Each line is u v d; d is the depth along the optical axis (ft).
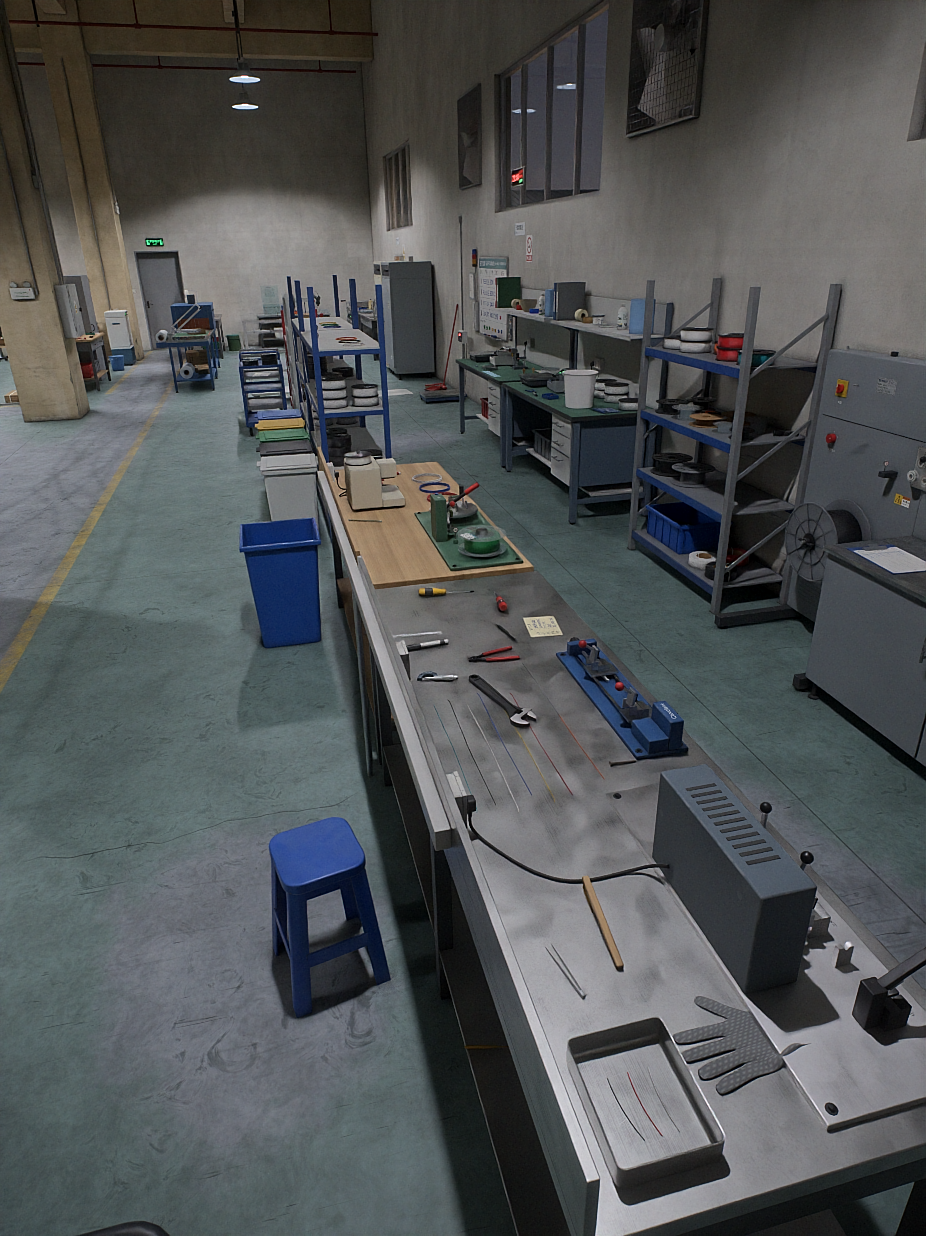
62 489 24.711
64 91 48.454
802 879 4.103
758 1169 3.513
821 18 13.035
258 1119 6.558
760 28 14.533
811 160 13.655
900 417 11.787
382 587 9.858
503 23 27.613
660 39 17.486
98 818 10.133
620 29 19.610
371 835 9.724
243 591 16.883
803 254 14.134
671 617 15.241
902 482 11.899
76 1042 7.239
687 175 17.472
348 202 60.313
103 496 23.881
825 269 13.640
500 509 21.819
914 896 8.630
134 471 26.601
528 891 5.063
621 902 4.961
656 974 4.465
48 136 54.288
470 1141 6.359
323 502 21.202
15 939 8.354
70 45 47.644
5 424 34.776
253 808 10.249
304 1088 6.793
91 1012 7.524
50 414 35.197
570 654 7.879
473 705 7.147
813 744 11.284
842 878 8.897
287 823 9.964
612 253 21.512
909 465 11.730
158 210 57.562
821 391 13.938
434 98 38.059
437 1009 7.473
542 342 27.401
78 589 17.186
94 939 8.331
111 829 9.932
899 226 11.992
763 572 15.930
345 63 56.705
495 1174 6.128
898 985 4.319
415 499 13.132
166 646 14.574
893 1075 3.854
